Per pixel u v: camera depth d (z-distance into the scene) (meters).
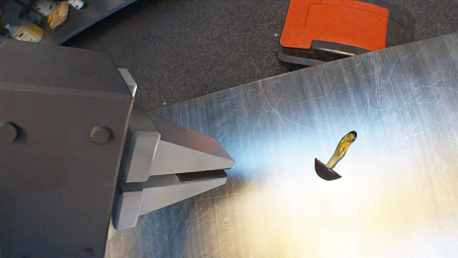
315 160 0.254
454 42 0.243
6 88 0.053
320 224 0.257
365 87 0.275
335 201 0.258
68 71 0.074
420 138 0.238
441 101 0.237
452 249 0.198
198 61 1.437
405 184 0.234
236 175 0.306
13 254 0.079
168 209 0.328
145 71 1.572
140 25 1.714
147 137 0.095
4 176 0.064
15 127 0.058
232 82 1.322
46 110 0.063
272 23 1.326
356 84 0.280
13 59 0.066
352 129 0.270
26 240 0.079
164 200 0.127
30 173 0.068
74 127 0.070
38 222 0.079
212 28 1.464
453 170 0.216
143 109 0.111
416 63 0.257
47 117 0.064
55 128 0.067
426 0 1.036
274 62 1.264
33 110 0.060
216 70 1.377
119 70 0.096
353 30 0.655
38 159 0.068
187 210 0.318
